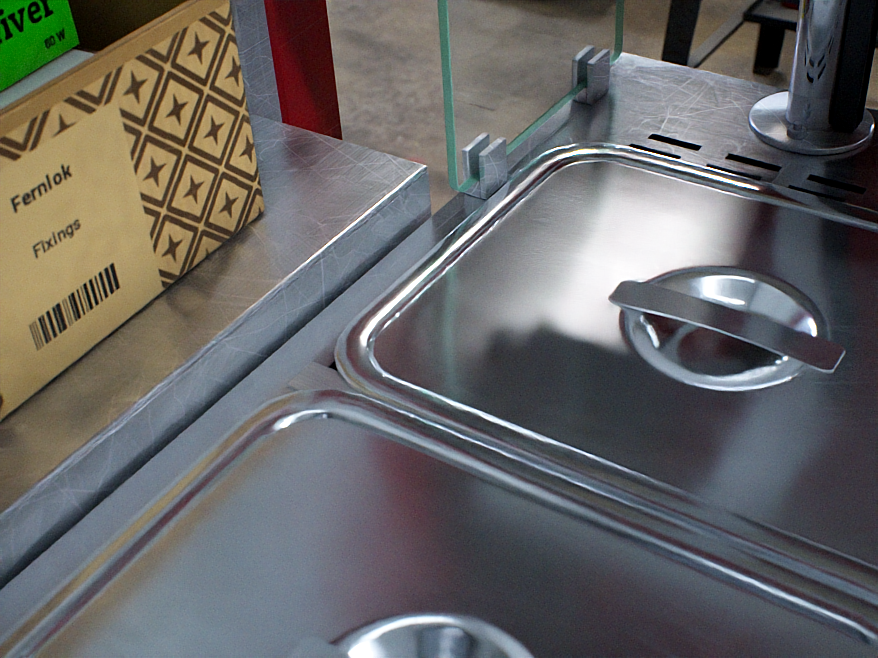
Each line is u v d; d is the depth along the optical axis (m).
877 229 0.664
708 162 0.736
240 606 0.487
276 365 0.609
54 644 0.478
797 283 0.632
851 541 0.493
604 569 0.489
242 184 0.639
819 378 0.572
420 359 0.600
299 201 0.671
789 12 2.837
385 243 0.681
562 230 0.683
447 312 0.629
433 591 0.487
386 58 3.370
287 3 0.758
